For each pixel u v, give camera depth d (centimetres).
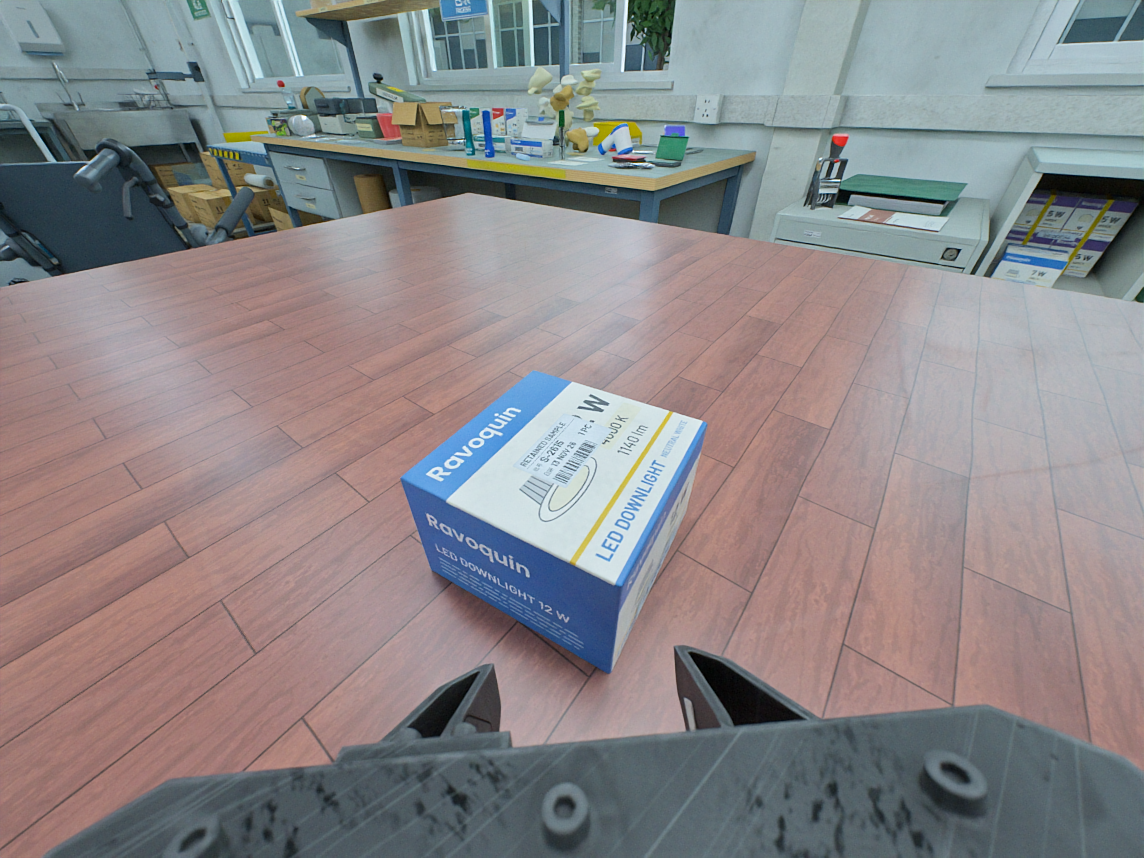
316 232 84.9
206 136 436.9
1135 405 37.5
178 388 40.4
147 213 112.2
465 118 142.0
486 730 10.2
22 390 40.3
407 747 5.7
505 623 22.4
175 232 115.6
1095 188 114.3
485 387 40.3
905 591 23.7
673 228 85.9
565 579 17.5
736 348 46.1
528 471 20.5
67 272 120.6
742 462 32.0
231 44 337.9
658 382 40.8
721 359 44.2
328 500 29.2
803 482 30.3
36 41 366.2
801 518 27.8
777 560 25.3
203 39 351.4
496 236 81.9
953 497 29.2
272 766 17.7
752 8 139.6
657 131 175.0
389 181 229.6
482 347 46.5
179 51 385.7
